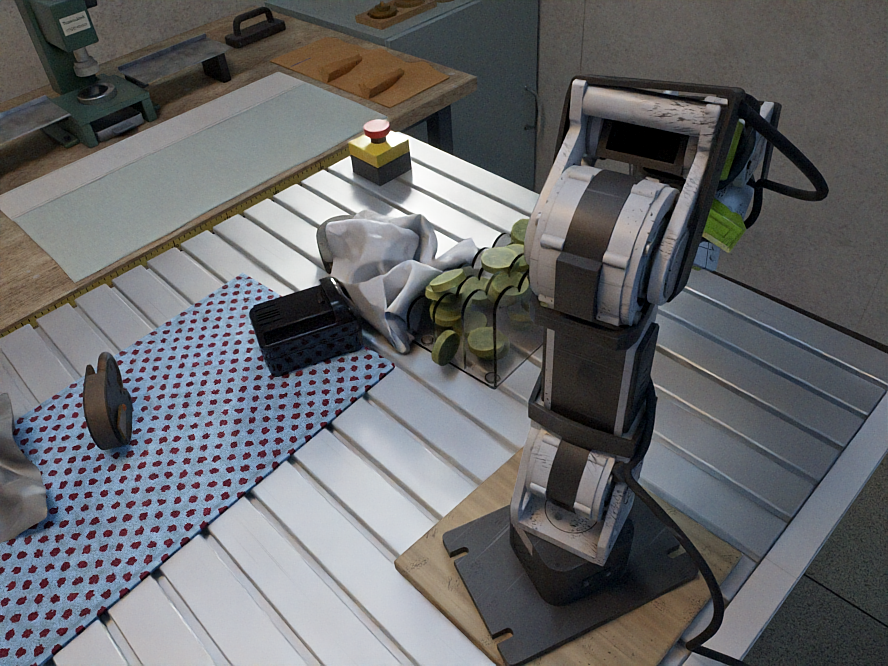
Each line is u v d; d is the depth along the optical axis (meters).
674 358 0.801
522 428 0.737
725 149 0.362
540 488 0.511
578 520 0.554
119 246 1.108
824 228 1.746
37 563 0.657
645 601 0.574
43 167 1.324
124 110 1.469
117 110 1.368
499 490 0.668
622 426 0.466
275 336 0.786
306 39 1.691
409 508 0.677
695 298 0.861
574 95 0.382
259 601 0.632
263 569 0.641
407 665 0.581
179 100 1.493
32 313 1.009
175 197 1.204
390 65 1.530
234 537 0.667
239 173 1.245
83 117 1.330
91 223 1.165
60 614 0.618
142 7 1.708
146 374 0.831
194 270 0.979
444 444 0.729
